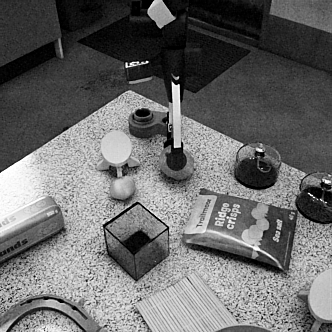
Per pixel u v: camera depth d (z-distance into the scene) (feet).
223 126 7.278
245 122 7.356
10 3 7.382
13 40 7.736
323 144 6.941
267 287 2.359
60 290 2.347
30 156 3.128
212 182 2.937
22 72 8.470
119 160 2.830
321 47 8.287
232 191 2.876
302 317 2.234
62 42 9.398
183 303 2.268
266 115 7.498
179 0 2.223
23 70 8.469
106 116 3.472
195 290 2.314
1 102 7.784
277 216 2.578
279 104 7.732
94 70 8.567
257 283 2.377
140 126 3.214
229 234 2.460
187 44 2.543
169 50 2.457
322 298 2.107
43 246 2.557
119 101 3.621
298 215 2.726
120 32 9.693
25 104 7.739
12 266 2.457
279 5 8.378
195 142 3.239
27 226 2.428
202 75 8.397
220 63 8.737
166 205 2.788
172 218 2.710
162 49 2.489
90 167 3.044
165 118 3.298
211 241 2.464
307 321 2.218
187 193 2.864
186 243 2.572
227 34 9.658
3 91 8.038
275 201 2.812
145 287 2.360
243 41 9.423
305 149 6.854
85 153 3.151
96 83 8.230
